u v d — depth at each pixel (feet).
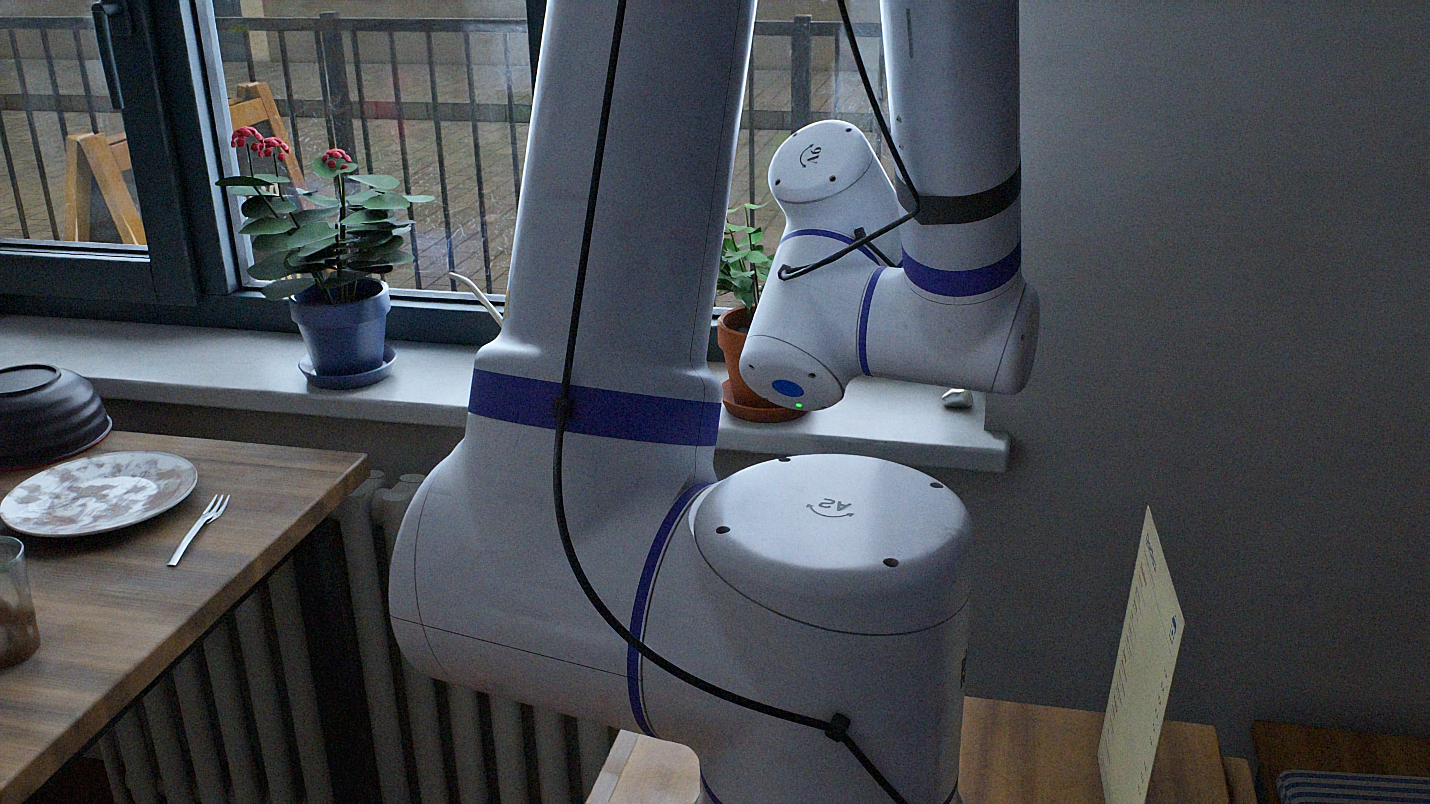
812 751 2.279
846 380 3.780
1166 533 4.737
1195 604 4.820
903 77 3.067
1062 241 4.411
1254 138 4.140
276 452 4.909
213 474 4.743
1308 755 4.624
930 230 3.334
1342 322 4.300
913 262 3.467
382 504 5.090
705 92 2.512
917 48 2.979
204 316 5.914
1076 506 4.777
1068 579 4.901
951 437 4.690
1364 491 4.505
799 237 3.884
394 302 5.709
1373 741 4.687
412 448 5.356
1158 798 3.041
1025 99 4.257
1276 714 4.920
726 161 2.598
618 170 2.464
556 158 2.506
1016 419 4.699
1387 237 4.163
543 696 2.524
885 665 2.213
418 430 5.315
